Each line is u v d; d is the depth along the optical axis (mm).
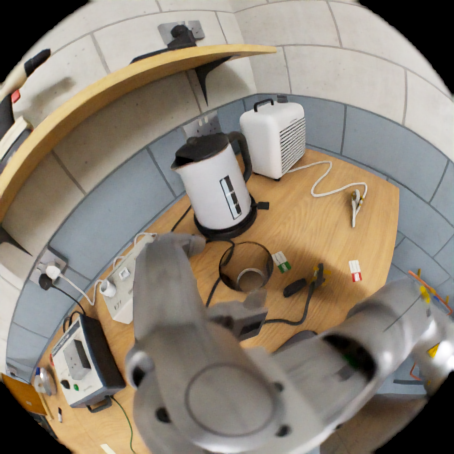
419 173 262
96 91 120
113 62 197
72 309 423
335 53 212
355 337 53
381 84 184
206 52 177
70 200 320
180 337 52
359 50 138
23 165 96
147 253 99
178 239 158
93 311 390
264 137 390
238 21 266
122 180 417
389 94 187
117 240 490
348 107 353
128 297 327
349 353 60
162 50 165
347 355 60
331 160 518
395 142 290
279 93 508
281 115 351
